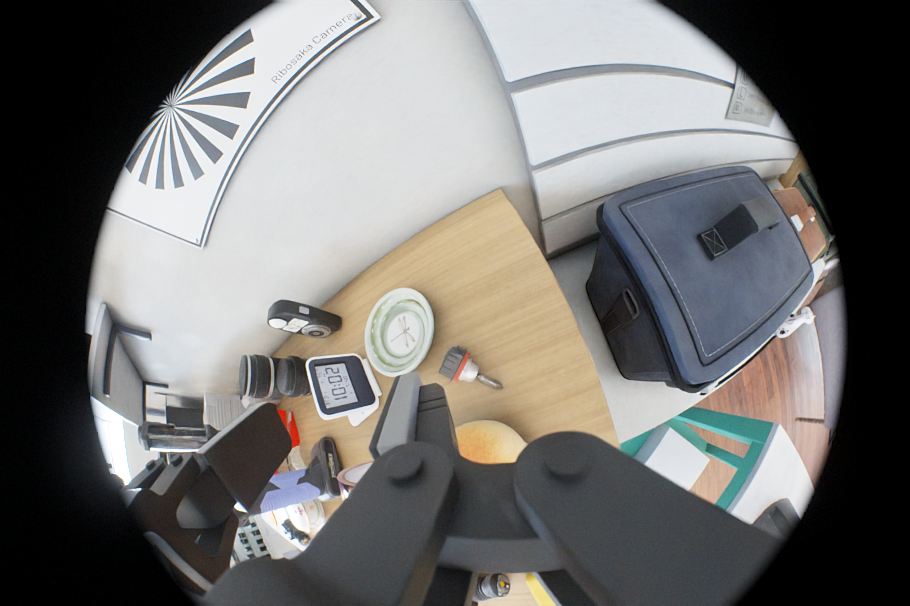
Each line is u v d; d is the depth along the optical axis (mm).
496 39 59
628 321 209
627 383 332
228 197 104
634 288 172
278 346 402
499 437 145
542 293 191
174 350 199
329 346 303
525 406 180
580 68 81
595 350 368
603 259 225
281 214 161
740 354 94
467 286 223
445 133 153
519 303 198
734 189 92
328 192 168
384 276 276
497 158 194
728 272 105
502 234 218
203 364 304
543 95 109
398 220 242
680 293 133
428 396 54
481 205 236
